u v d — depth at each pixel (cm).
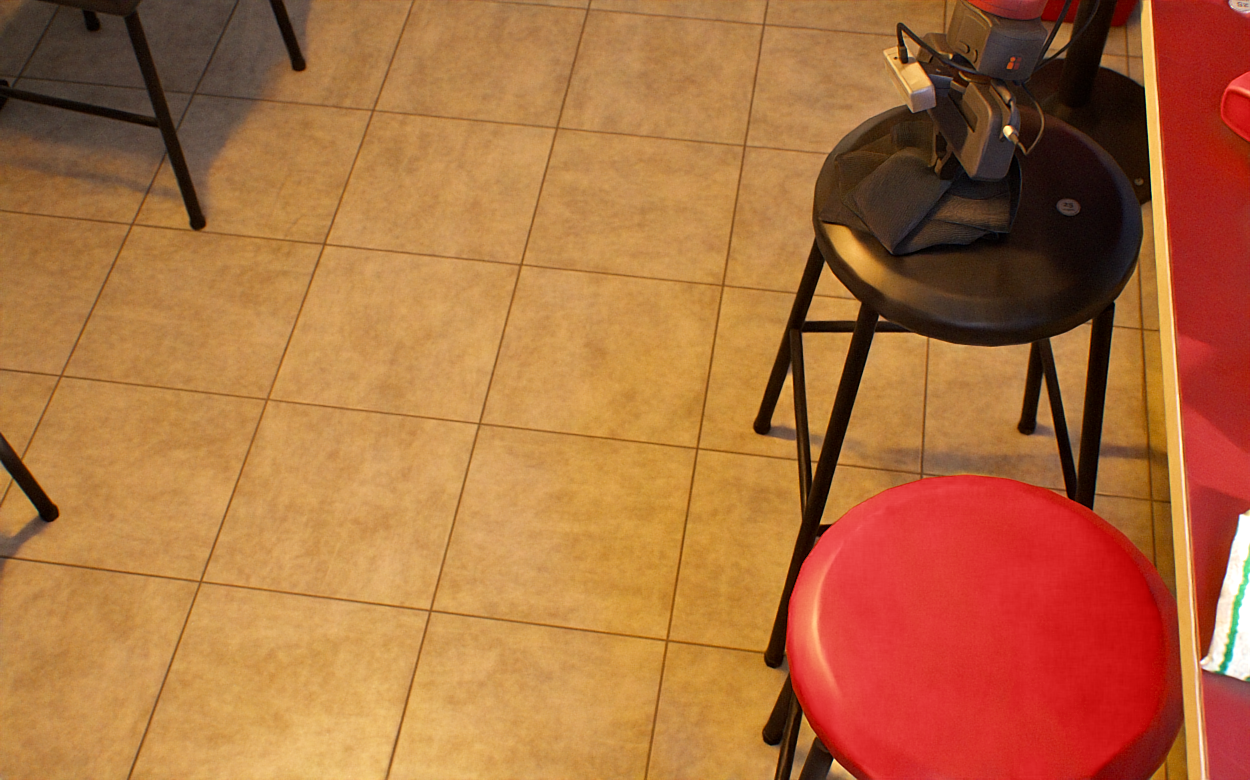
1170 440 126.5
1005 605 144.7
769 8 299.5
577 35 295.4
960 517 150.6
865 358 176.6
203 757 208.5
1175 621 144.6
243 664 216.7
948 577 146.6
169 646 218.5
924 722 137.8
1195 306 131.6
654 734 209.8
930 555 148.1
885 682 140.2
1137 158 269.9
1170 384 128.6
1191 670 112.5
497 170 274.0
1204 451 122.7
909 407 242.1
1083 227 173.2
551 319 253.5
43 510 229.0
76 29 298.0
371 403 243.6
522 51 292.8
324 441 239.4
